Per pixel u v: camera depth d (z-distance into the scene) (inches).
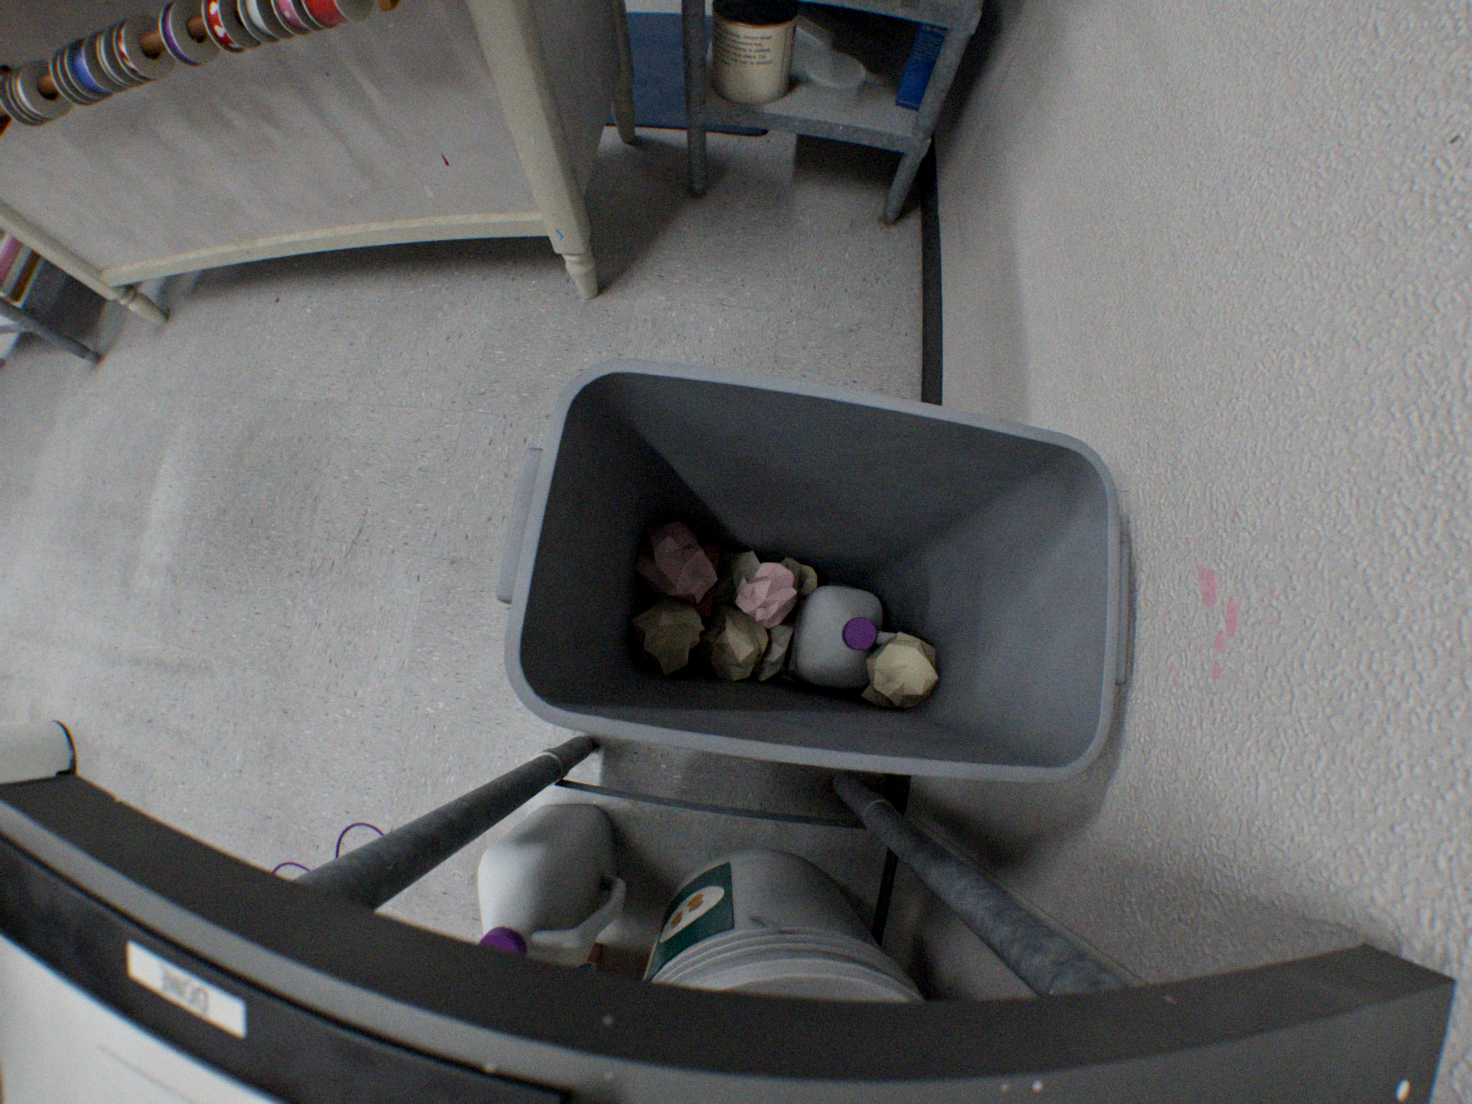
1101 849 15.51
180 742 38.00
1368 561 8.07
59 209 26.87
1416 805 6.14
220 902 5.08
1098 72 17.87
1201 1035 4.58
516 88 23.64
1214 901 10.41
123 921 4.40
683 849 28.33
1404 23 5.56
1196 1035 4.60
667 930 21.76
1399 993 4.34
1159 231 15.38
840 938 17.23
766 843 28.40
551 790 28.81
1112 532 15.93
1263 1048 4.28
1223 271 12.51
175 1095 3.91
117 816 5.85
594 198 46.58
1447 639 6.14
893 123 36.15
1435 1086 4.15
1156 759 14.05
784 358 43.66
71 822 5.12
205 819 36.92
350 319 44.60
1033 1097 4.34
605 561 23.37
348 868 10.94
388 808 37.65
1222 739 11.65
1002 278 29.29
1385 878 6.34
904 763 14.81
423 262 45.54
